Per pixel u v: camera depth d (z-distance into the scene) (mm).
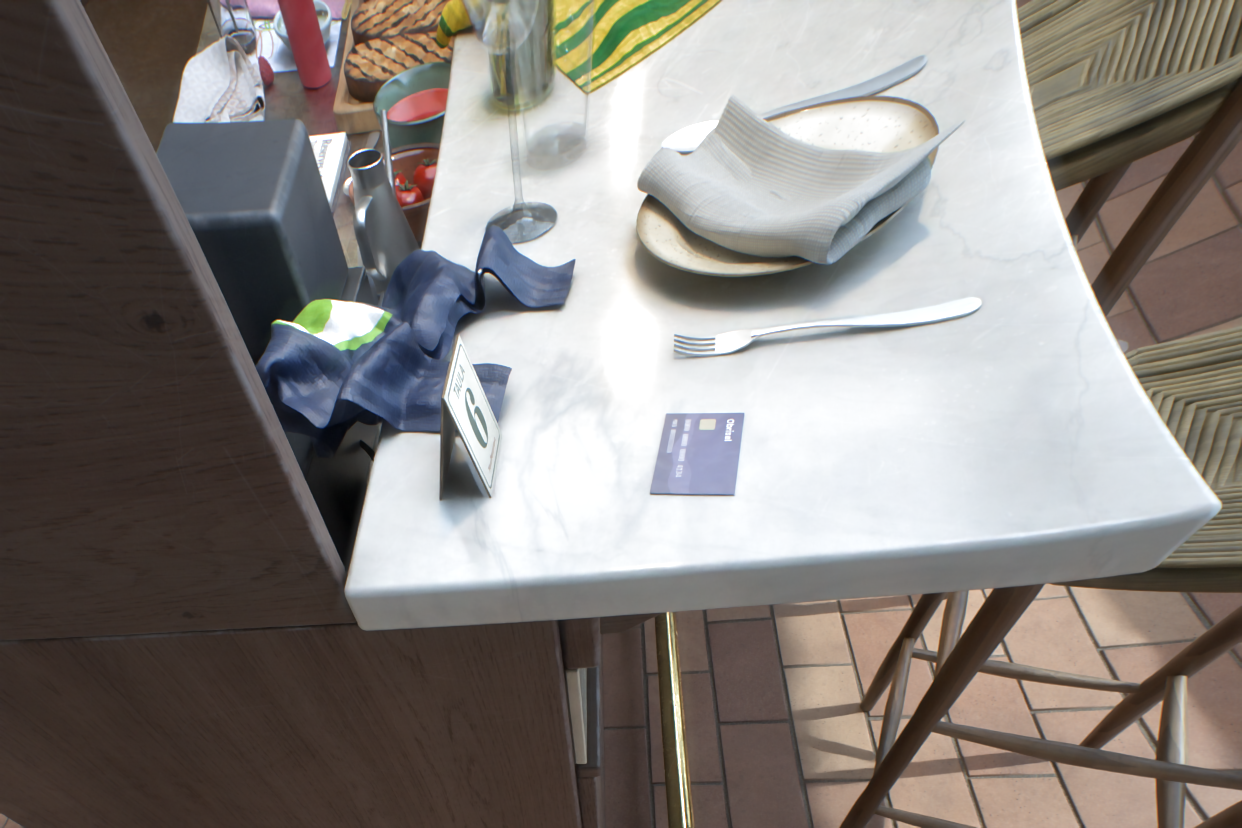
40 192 318
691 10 829
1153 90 1120
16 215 325
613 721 1600
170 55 2685
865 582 445
